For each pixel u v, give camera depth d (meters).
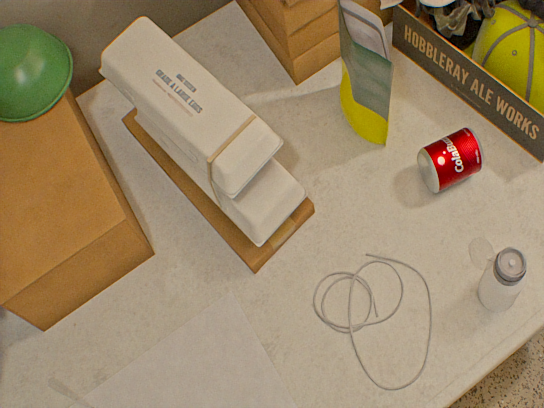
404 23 0.988
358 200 0.966
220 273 0.928
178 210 0.961
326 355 0.888
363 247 0.941
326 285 0.921
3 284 0.795
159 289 0.920
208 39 1.065
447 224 0.953
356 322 0.903
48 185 0.841
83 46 1.058
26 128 0.870
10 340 0.894
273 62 1.049
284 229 0.919
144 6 1.082
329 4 0.923
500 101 0.951
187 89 0.832
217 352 0.889
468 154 0.920
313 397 0.869
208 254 0.937
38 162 0.852
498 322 0.903
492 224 0.953
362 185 0.974
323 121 1.011
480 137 1.002
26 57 0.840
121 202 0.865
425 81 1.036
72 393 0.870
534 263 0.932
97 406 0.864
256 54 1.054
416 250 0.939
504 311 0.909
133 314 0.907
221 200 0.876
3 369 0.881
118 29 1.081
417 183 0.975
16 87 0.840
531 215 0.958
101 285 0.905
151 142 0.967
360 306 0.911
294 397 0.869
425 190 0.971
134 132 0.973
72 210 0.828
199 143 0.805
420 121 1.011
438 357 0.887
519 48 0.921
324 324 0.903
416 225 0.952
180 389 0.872
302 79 1.028
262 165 0.833
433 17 1.001
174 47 0.854
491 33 0.943
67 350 0.890
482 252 0.938
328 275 0.922
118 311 0.909
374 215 0.958
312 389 0.873
